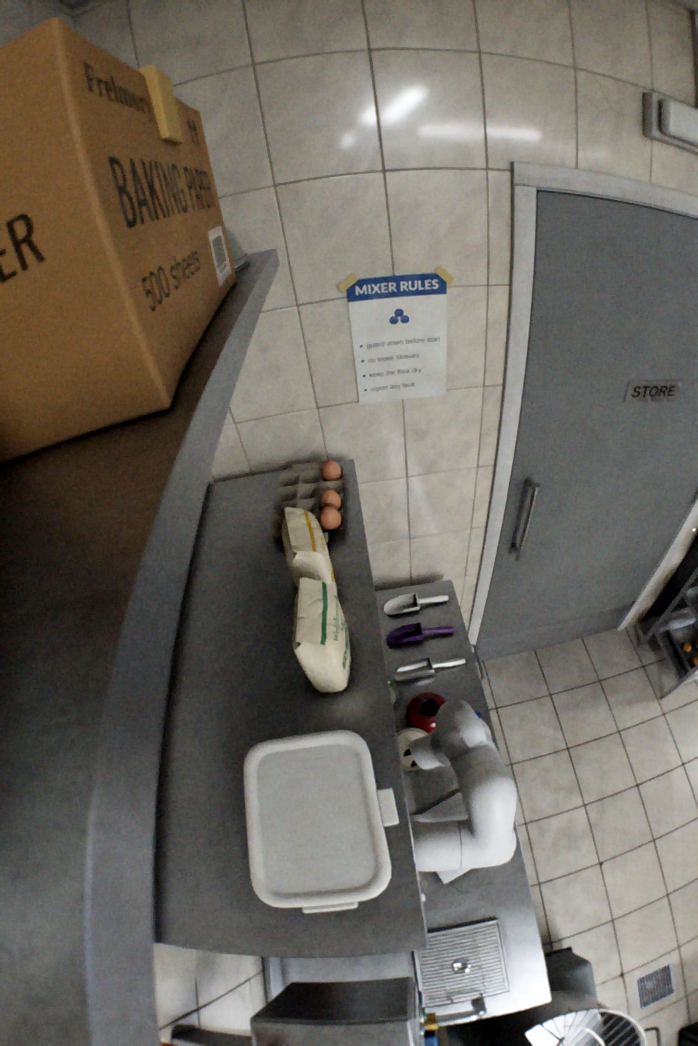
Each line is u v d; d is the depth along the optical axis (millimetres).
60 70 70
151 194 179
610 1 256
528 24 344
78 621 115
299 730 569
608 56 366
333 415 977
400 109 500
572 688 1908
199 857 439
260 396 917
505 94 469
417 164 582
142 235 173
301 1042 232
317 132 524
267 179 580
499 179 603
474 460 1120
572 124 500
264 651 668
